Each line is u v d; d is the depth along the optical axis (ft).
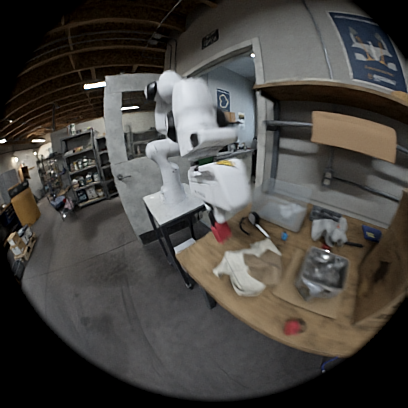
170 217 2.039
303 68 1.427
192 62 3.353
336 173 1.663
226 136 0.596
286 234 1.411
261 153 2.749
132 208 3.858
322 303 0.486
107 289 2.111
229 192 0.553
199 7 1.871
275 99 1.949
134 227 4.022
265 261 1.126
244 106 9.680
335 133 1.029
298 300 0.632
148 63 5.289
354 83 0.829
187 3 1.606
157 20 1.937
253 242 1.487
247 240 1.532
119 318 1.332
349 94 0.748
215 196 0.669
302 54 1.273
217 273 1.094
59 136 4.415
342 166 1.543
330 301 0.457
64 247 2.706
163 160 2.128
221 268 1.082
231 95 8.300
